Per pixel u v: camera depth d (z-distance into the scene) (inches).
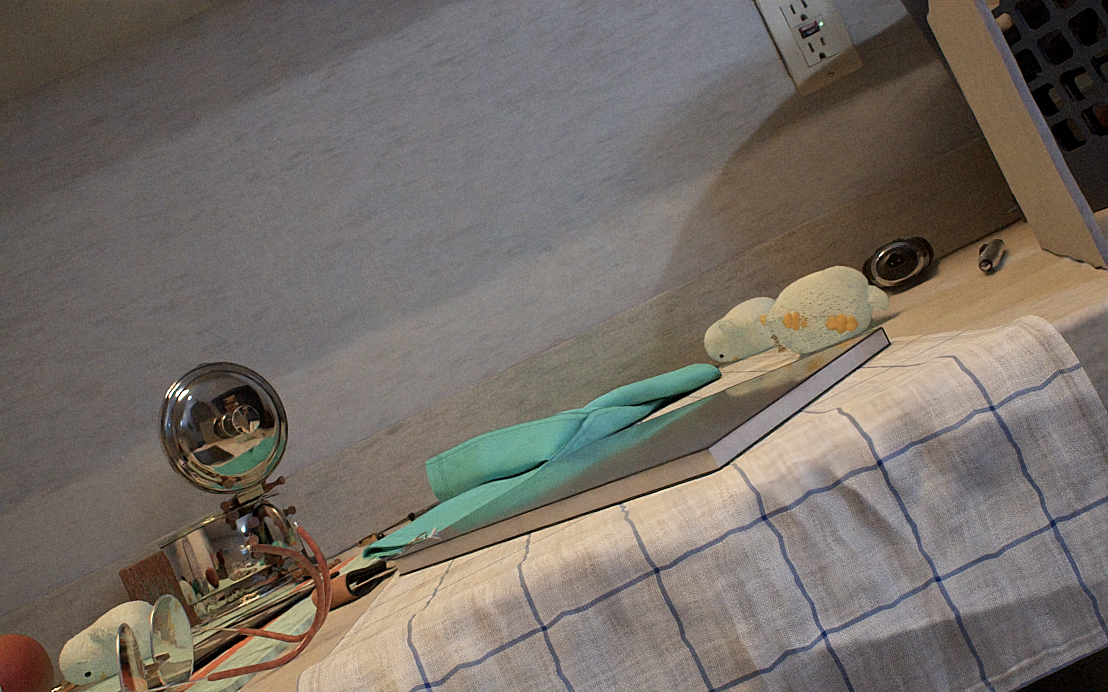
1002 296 18.80
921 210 37.52
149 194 38.22
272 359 37.98
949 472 13.27
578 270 38.15
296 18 38.50
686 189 38.28
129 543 37.70
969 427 13.33
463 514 25.87
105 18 35.91
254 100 38.37
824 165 38.33
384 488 37.06
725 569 13.14
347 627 17.43
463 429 37.15
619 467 17.05
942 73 38.48
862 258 37.44
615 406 29.10
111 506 37.75
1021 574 13.23
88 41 36.84
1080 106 24.97
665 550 13.28
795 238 37.47
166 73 38.40
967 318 18.11
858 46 38.51
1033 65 31.33
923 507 13.24
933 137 38.38
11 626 36.83
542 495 18.58
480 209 38.23
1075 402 13.34
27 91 38.26
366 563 25.96
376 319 38.05
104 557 37.68
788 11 38.30
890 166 38.34
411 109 38.37
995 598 13.22
